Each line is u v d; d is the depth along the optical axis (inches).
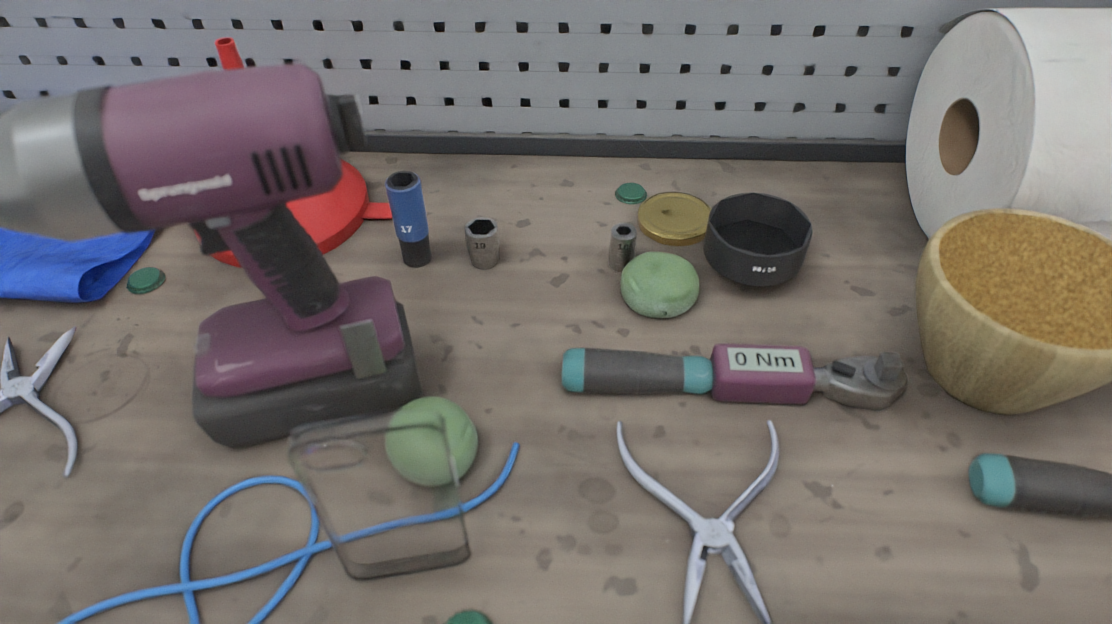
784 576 17.06
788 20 25.06
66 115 13.43
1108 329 17.14
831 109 27.40
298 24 26.27
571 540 17.79
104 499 18.80
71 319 23.38
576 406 20.62
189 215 14.61
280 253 16.64
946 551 17.43
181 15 26.27
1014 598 16.61
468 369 21.64
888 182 27.77
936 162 24.67
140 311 23.58
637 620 16.41
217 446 19.88
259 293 24.08
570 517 18.22
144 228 14.66
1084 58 19.65
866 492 18.56
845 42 25.49
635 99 27.57
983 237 19.48
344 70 27.44
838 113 27.48
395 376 19.36
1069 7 24.17
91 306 23.78
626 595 16.81
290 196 15.06
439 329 22.80
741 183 27.88
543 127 28.70
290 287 17.35
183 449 19.83
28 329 23.10
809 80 26.59
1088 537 17.61
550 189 27.82
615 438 19.84
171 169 13.73
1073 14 20.89
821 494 18.55
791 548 17.55
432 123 28.87
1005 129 20.81
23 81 28.63
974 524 17.90
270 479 18.94
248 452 19.73
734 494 18.59
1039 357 16.95
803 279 24.10
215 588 17.10
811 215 26.45
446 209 27.07
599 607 16.63
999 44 21.04
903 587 16.83
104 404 20.96
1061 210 20.49
